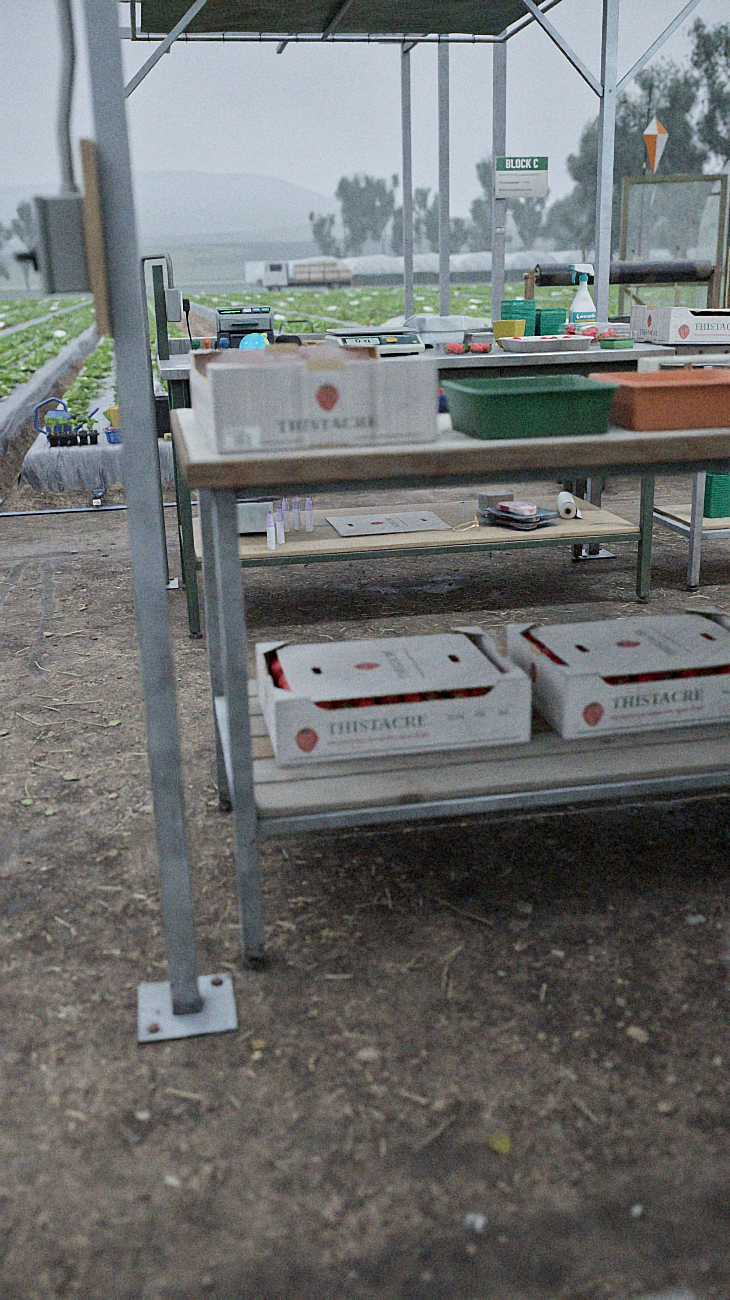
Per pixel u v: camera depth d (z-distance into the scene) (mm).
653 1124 1568
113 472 6072
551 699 2159
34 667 3531
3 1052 1755
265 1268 1357
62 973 1950
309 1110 1611
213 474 1647
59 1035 1790
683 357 2223
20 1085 1680
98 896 2196
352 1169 1504
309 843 2377
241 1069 1700
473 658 2207
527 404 1740
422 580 4412
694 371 1977
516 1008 1824
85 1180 1498
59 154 1444
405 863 2284
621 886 2177
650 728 2139
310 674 2146
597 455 1742
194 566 3690
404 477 1744
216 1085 1668
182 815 1720
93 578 4584
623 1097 1621
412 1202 1448
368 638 3720
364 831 2421
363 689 2059
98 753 2865
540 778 1953
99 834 2443
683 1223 1405
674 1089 1634
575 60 4140
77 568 4750
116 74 1414
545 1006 1827
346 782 1960
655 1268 1341
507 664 2176
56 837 2437
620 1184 1466
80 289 1460
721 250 11885
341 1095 1639
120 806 2571
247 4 4410
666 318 3927
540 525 4007
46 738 2970
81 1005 1863
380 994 1869
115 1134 1578
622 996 1845
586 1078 1661
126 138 1437
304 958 1972
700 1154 1512
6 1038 1788
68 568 4755
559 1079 1660
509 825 2433
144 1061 1725
